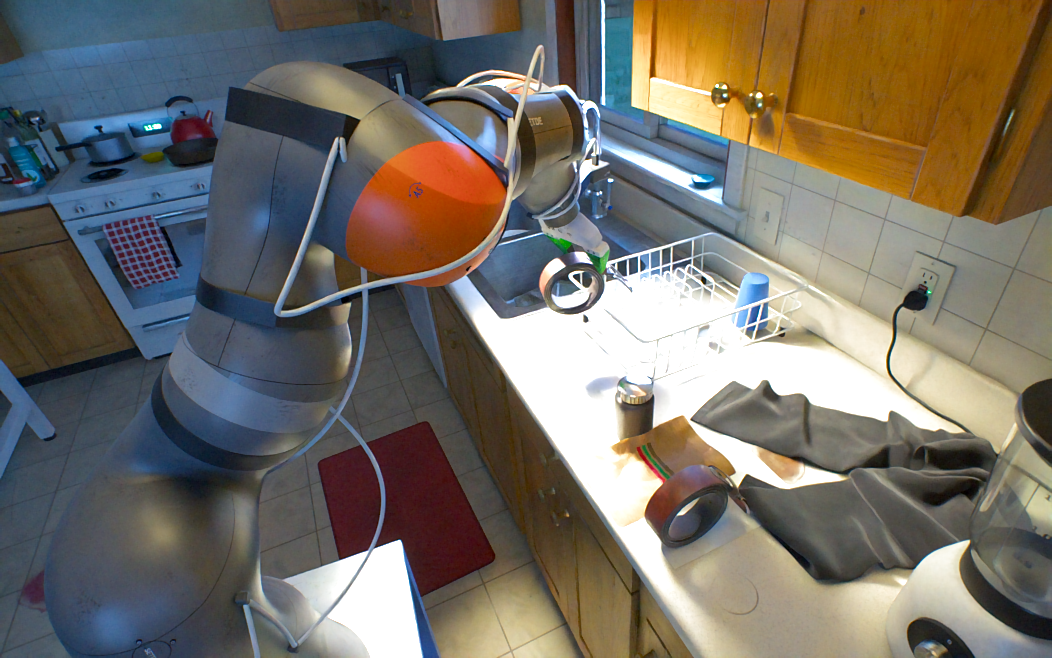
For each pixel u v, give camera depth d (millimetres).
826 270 1141
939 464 846
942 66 542
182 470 526
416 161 402
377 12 2797
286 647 612
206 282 435
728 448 939
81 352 2726
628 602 990
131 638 455
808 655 666
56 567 464
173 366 453
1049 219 771
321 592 892
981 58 505
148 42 2720
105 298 2656
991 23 491
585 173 916
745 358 1134
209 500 524
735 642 684
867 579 738
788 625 696
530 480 1456
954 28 524
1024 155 513
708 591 739
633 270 1552
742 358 1134
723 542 796
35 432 2402
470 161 441
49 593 463
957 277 907
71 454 2365
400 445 2273
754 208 1274
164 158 2669
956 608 565
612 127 1840
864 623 692
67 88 2679
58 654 1663
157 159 2622
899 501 782
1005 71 492
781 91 714
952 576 581
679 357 1151
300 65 415
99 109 2767
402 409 2458
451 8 1954
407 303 2740
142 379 2772
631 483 890
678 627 721
